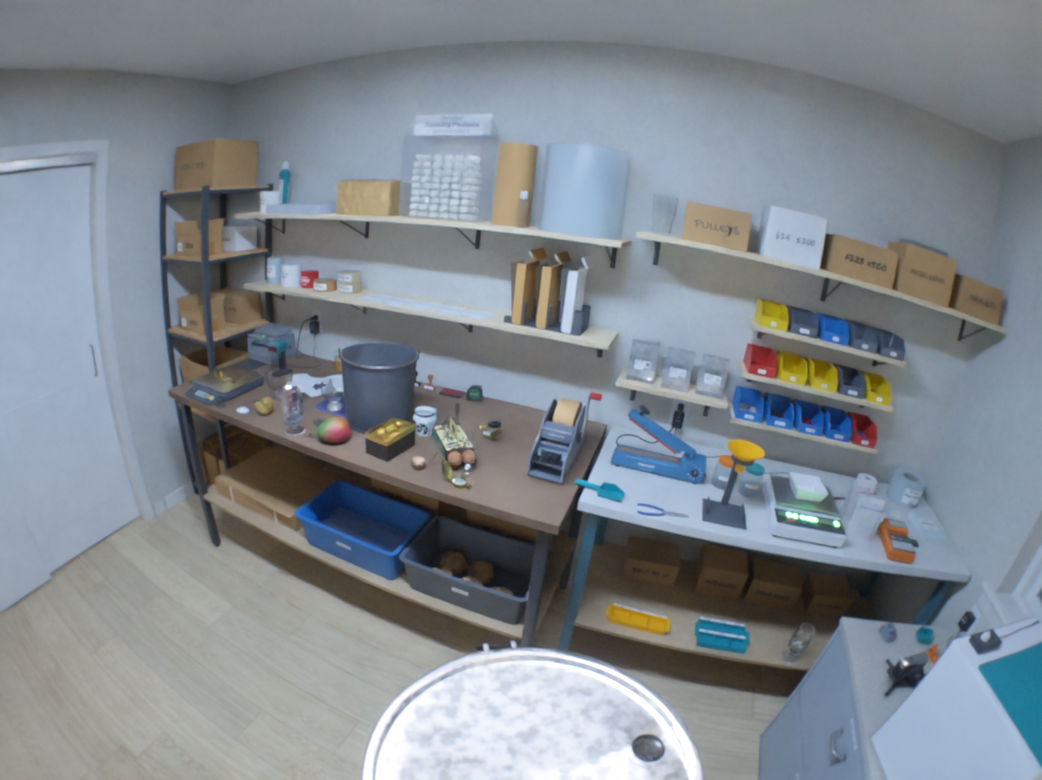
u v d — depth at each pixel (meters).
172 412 2.342
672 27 1.278
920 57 0.852
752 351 1.741
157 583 1.828
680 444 1.617
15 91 0.948
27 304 1.382
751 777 1.295
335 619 1.934
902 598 1.524
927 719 0.637
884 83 1.151
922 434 1.585
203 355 2.424
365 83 1.895
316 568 2.216
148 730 1.122
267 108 2.094
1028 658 0.537
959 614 1.093
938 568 1.146
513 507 1.413
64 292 1.576
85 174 1.507
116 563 1.844
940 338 1.455
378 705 1.556
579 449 1.765
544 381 2.077
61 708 1.003
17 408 1.398
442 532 1.976
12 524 1.344
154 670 1.383
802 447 1.792
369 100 1.917
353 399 1.672
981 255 1.287
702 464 1.588
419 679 0.861
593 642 1.995
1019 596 0.873
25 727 0.835
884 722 0.827
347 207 1.846
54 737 0.877
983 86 0.800
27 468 1.469
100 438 1.917
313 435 1.659
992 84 0.758
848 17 0.830
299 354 2.439
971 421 1.340
